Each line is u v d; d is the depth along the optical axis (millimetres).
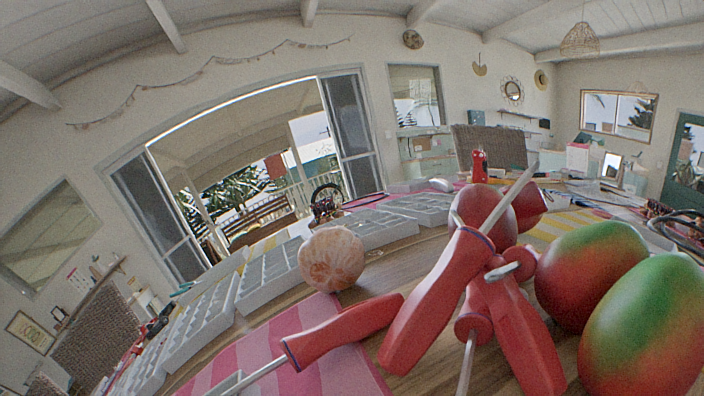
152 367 197
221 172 2085
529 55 1032
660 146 1246
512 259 139
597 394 96
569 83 1355
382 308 159
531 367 112
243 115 1245
